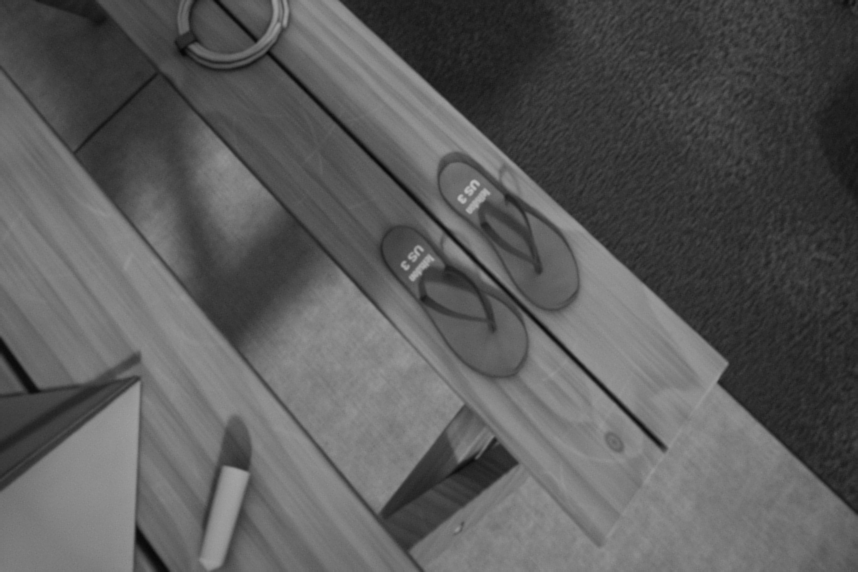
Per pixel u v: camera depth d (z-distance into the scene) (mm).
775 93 1695
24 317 807
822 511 1393
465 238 1139
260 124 1219
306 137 1208
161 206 1652
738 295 1539
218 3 1323
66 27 1823
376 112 1219
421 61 1756
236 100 1236
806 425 1447
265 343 1538
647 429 1042
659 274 1560
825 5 1770
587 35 1765
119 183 1674
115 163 1692
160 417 766
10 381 784
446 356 1079
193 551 721
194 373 780
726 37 1750
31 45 1809
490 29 1780
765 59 1726
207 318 800
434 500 980
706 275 1556
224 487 718
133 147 1704
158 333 796
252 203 1646
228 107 1232
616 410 1044
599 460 1023
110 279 819
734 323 1520
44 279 821
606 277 1110
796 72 1712
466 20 1791
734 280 1550
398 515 905
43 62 1791
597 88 1716
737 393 1472
